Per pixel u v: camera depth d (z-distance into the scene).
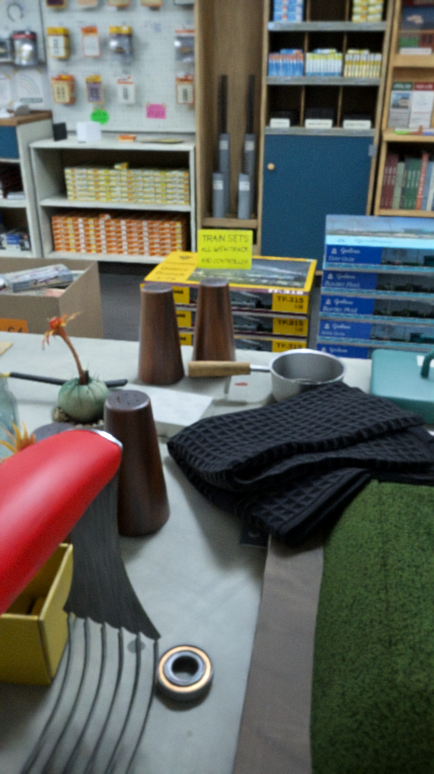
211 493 0.456
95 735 0.304
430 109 3.133
